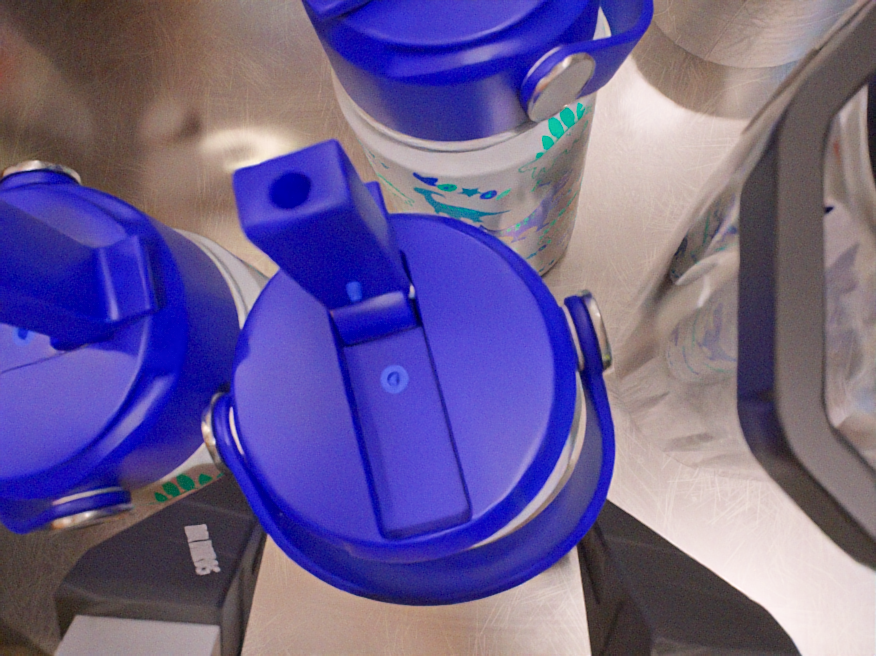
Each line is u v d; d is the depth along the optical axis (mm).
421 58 133
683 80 300
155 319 128
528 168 175
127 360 126
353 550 118
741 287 77
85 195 138
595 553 151
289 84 327
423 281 121
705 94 297
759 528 264
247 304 170
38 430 126
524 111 152
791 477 67
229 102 330
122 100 338
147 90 337
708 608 125
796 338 65
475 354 117
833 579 258
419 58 133
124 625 107
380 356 124
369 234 94
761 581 261
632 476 274
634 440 276
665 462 273
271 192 86
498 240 126
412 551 115
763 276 70
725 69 298
